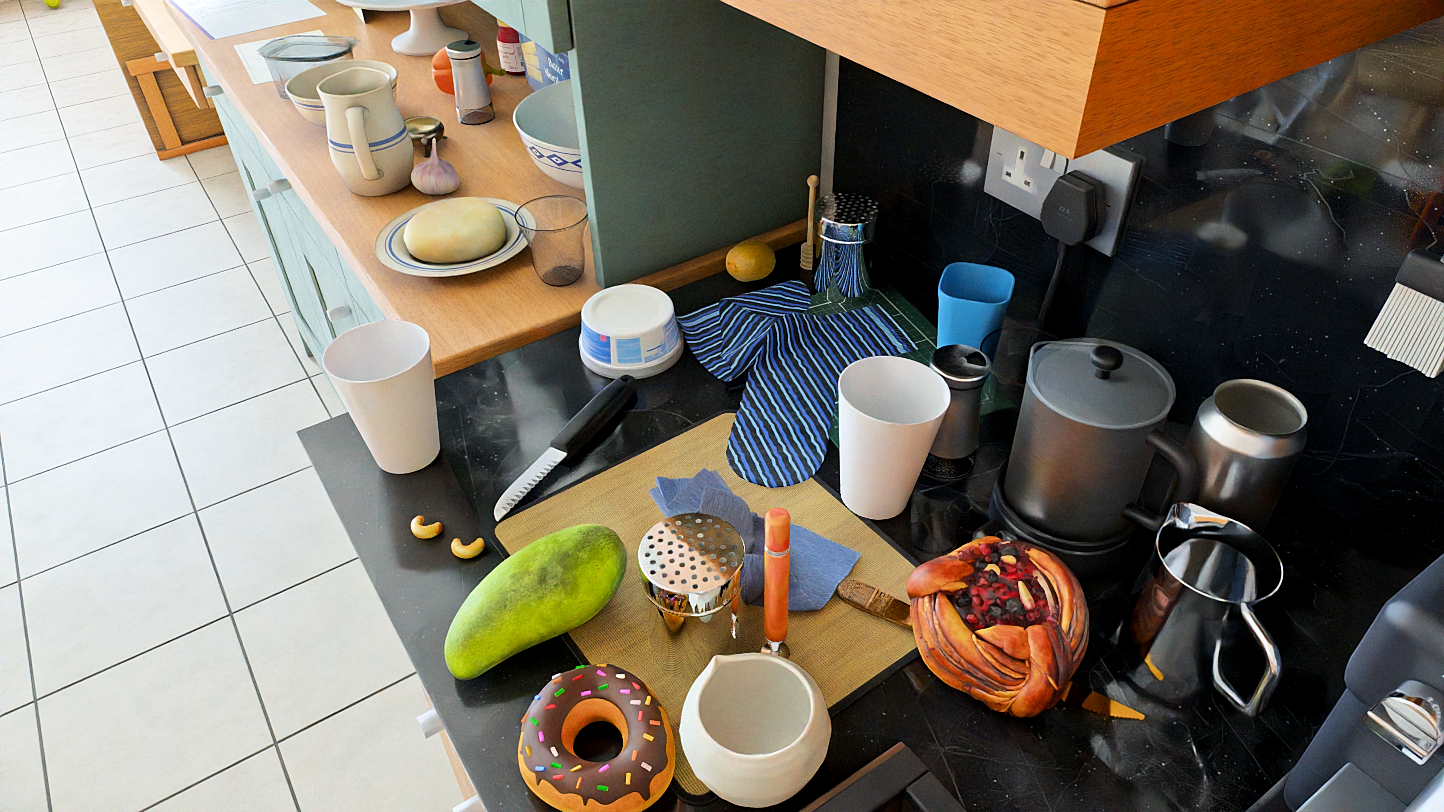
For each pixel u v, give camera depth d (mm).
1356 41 510
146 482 2157
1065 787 608
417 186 1230
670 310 942
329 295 1709
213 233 3019
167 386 2424
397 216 1170
